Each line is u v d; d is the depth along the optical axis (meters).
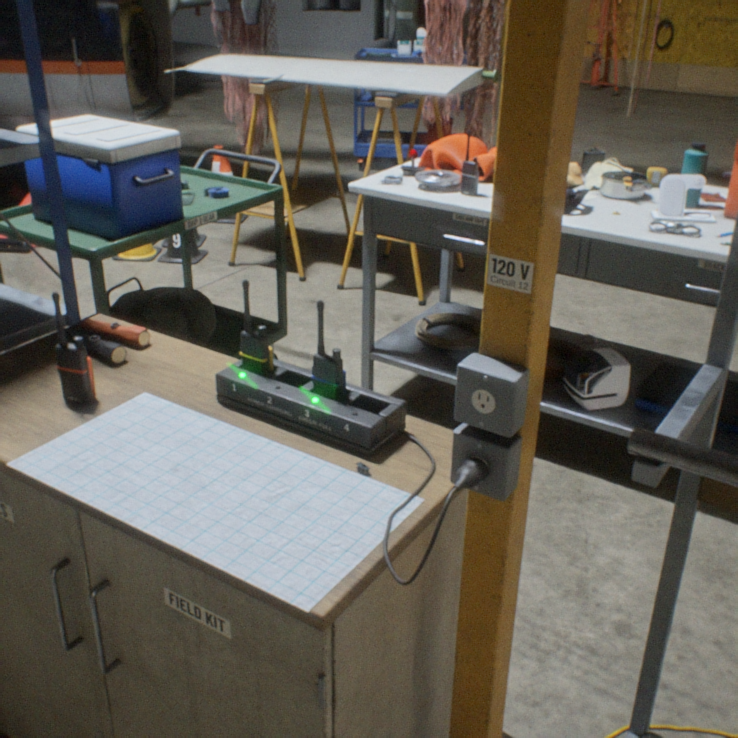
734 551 2.751
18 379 1.745
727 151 7.918
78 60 5.140
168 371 1.786
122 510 1.354
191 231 5.058
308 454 1.509
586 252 2.791
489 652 1.335
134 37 5.433
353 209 6.108
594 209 2.902
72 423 1.593
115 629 1.521
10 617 1.741
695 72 10.672
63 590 1.574
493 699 1.383
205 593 1.322
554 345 3.484
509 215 1.042
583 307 4.545
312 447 1.530
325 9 5.140
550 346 3.492
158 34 6.008
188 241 3.807
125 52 5.359
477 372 1.097
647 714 1.535
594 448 3.289
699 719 2.160
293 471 1.459
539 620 2.457
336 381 1.550
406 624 1.433
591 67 11.331
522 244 1.047
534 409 1.179
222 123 8.767
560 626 2.437
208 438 1.550
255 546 1.279
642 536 2.810
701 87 10.696
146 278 4.827
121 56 5.180
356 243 5.435
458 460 1.167
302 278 4.808
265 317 4.364
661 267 2.674
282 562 1.248
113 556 1.433
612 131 8.685
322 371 1.559
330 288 4.736
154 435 1.557
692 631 2.431
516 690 2.229
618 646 2.373
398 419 1.549
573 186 3.167
